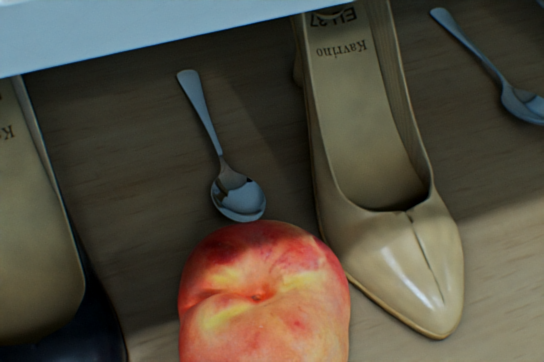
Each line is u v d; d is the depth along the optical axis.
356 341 0.414
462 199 0.481
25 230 0.399
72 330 0.370
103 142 0.481
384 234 0.423
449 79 0.545
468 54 0.563
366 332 0.418
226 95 0.515
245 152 0.487
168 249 0.438
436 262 0.420
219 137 0.492
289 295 0.341
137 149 0.480
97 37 0.169
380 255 0.420
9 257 0.395
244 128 0.499
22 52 0.164
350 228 0.431
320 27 0.465
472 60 0.560
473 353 0.417
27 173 0.400
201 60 0.533
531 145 0.514
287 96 0.520
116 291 0.419
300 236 0.362
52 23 0.162
